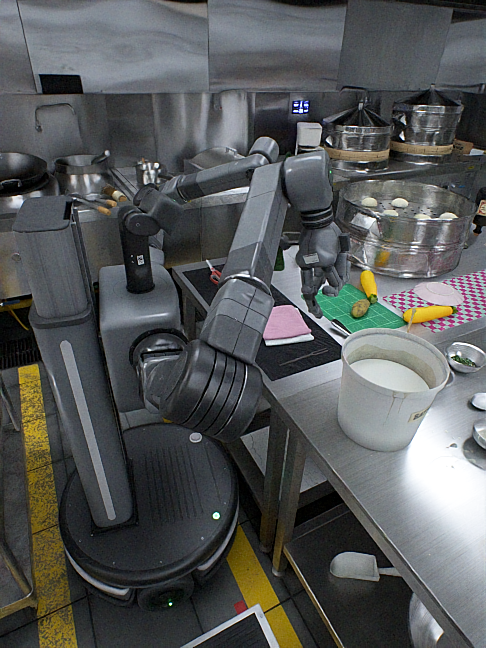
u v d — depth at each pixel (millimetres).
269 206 647
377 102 3524
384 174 2940
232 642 1012
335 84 3387
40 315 841
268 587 1375
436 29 3553
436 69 3764
